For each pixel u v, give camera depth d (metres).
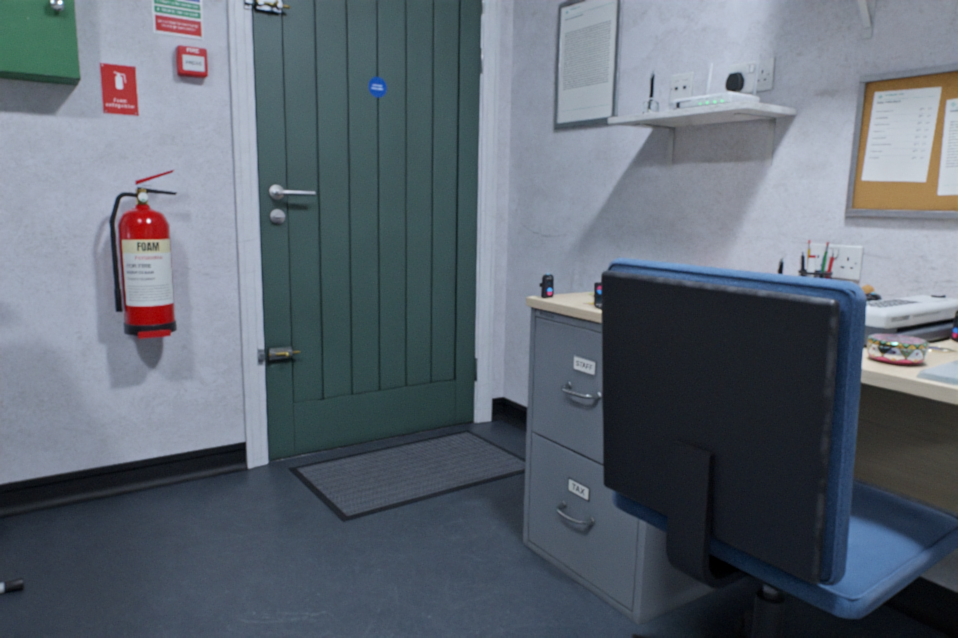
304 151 2.444
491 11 2.753
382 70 2.559
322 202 2.510
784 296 0.888
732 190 2.022
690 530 1.057
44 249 2.047
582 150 2.547
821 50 1.766
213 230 2.307
